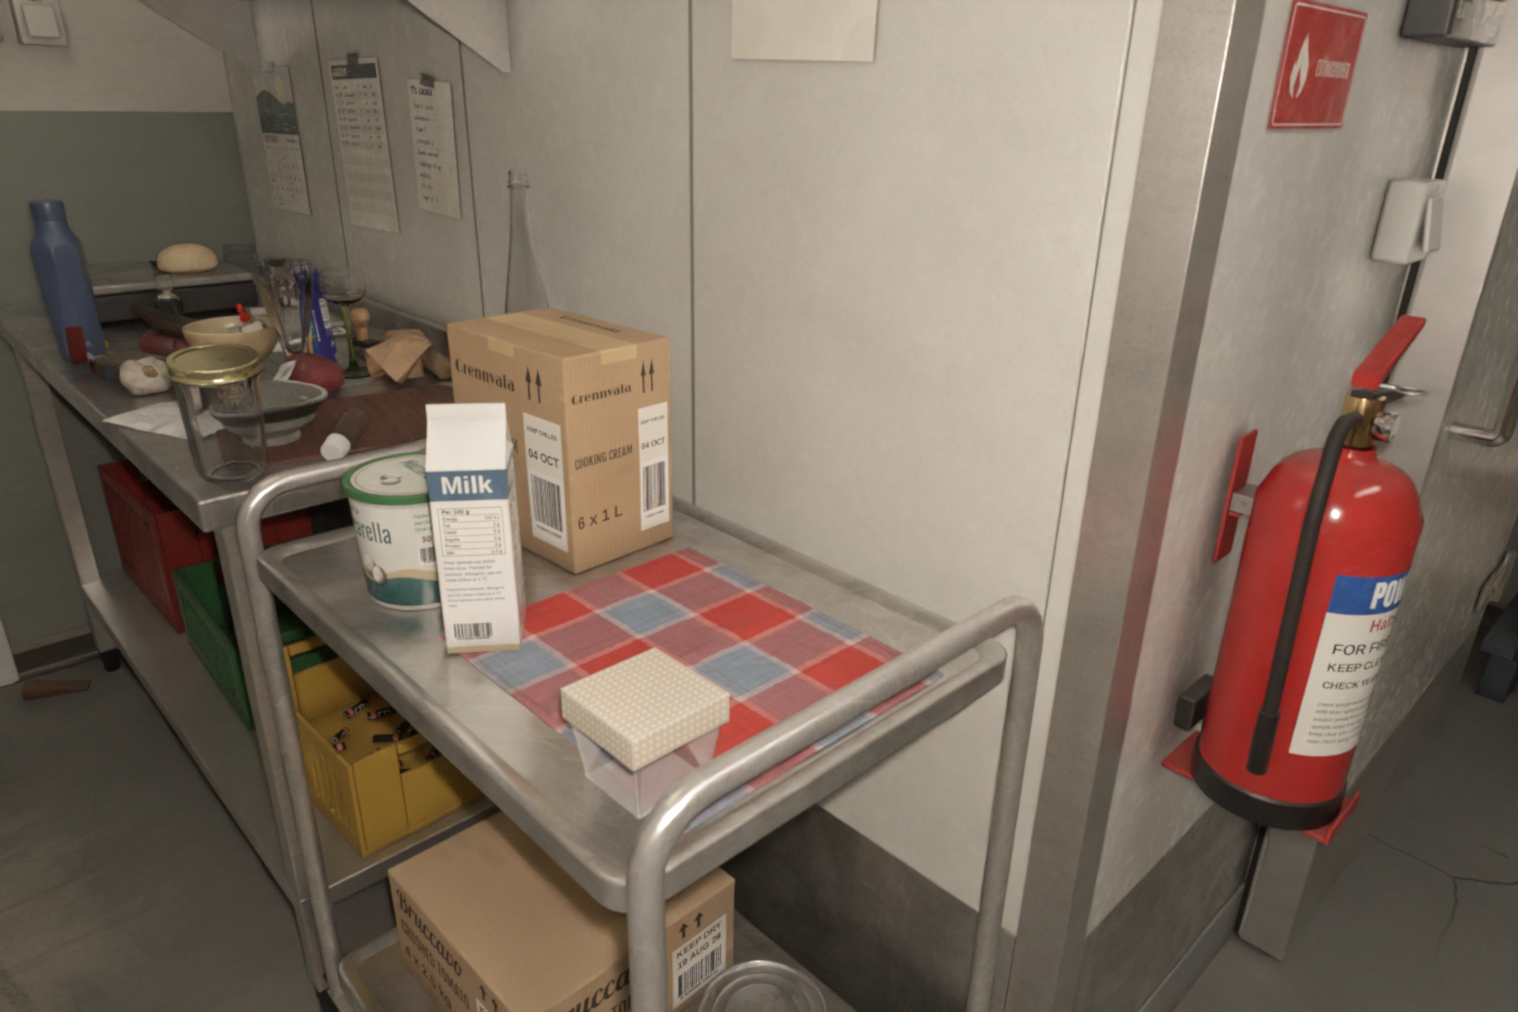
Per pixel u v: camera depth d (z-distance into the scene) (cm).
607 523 110.9
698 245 124.0
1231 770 103.9
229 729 177.7
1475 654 260.1
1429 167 121.0
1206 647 114.8
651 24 119.9
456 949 118.2
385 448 120.6
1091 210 85.9
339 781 147.4
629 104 126.7
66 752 208.5
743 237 117.8
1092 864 108.4
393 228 183.7
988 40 88.8
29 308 205.5
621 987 119.1
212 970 158.3
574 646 95.2
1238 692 101.5
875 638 98.3
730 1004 118.8
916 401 105.2
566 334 110.0
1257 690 99.5
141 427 136.5
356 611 100.8
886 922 131.1
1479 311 123.5
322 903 131.9
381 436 134.6
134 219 223.3
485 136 153.3
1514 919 174.9
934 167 96.2
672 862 68.1
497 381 109.4
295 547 113.4
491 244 160.3
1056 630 99.8
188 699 186.0
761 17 106.8
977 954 107.9
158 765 205.3
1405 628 153.6
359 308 180.8
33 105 205.2
